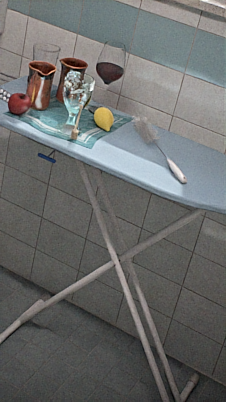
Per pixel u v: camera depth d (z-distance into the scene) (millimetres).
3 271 2851
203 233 2366
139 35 2243
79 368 2458
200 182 1960
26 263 2816
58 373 2419
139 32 2240
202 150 2151
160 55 2230
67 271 2723
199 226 2365
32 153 2617
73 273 2711
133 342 2630
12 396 2295
